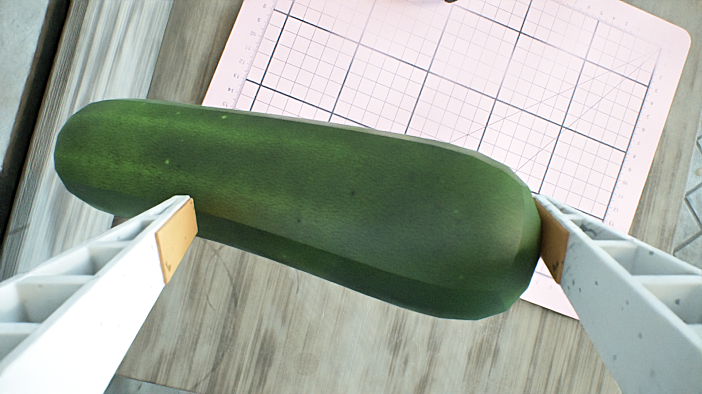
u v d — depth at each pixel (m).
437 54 0.321
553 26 0.328
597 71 0.330
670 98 0.334
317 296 0.313
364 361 0.314
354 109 0.315
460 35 0.322
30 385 0.067
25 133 0.227
